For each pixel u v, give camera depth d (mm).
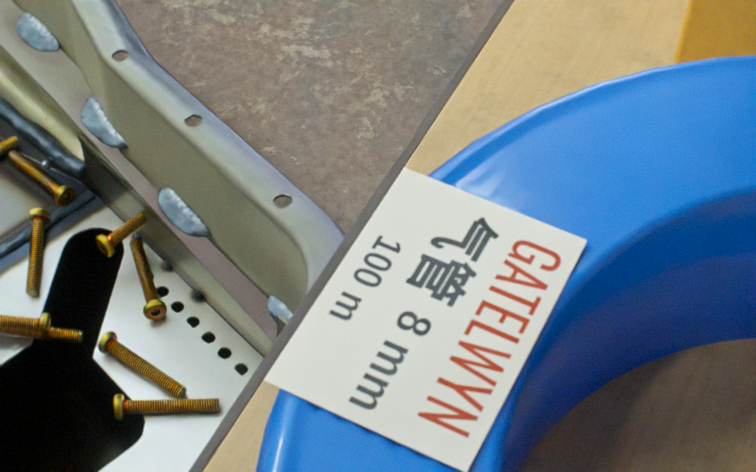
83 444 635
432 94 790
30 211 577
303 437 279
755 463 354
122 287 564
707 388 369
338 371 288
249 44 814
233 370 539
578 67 450
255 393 366
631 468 353
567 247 310
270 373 287
